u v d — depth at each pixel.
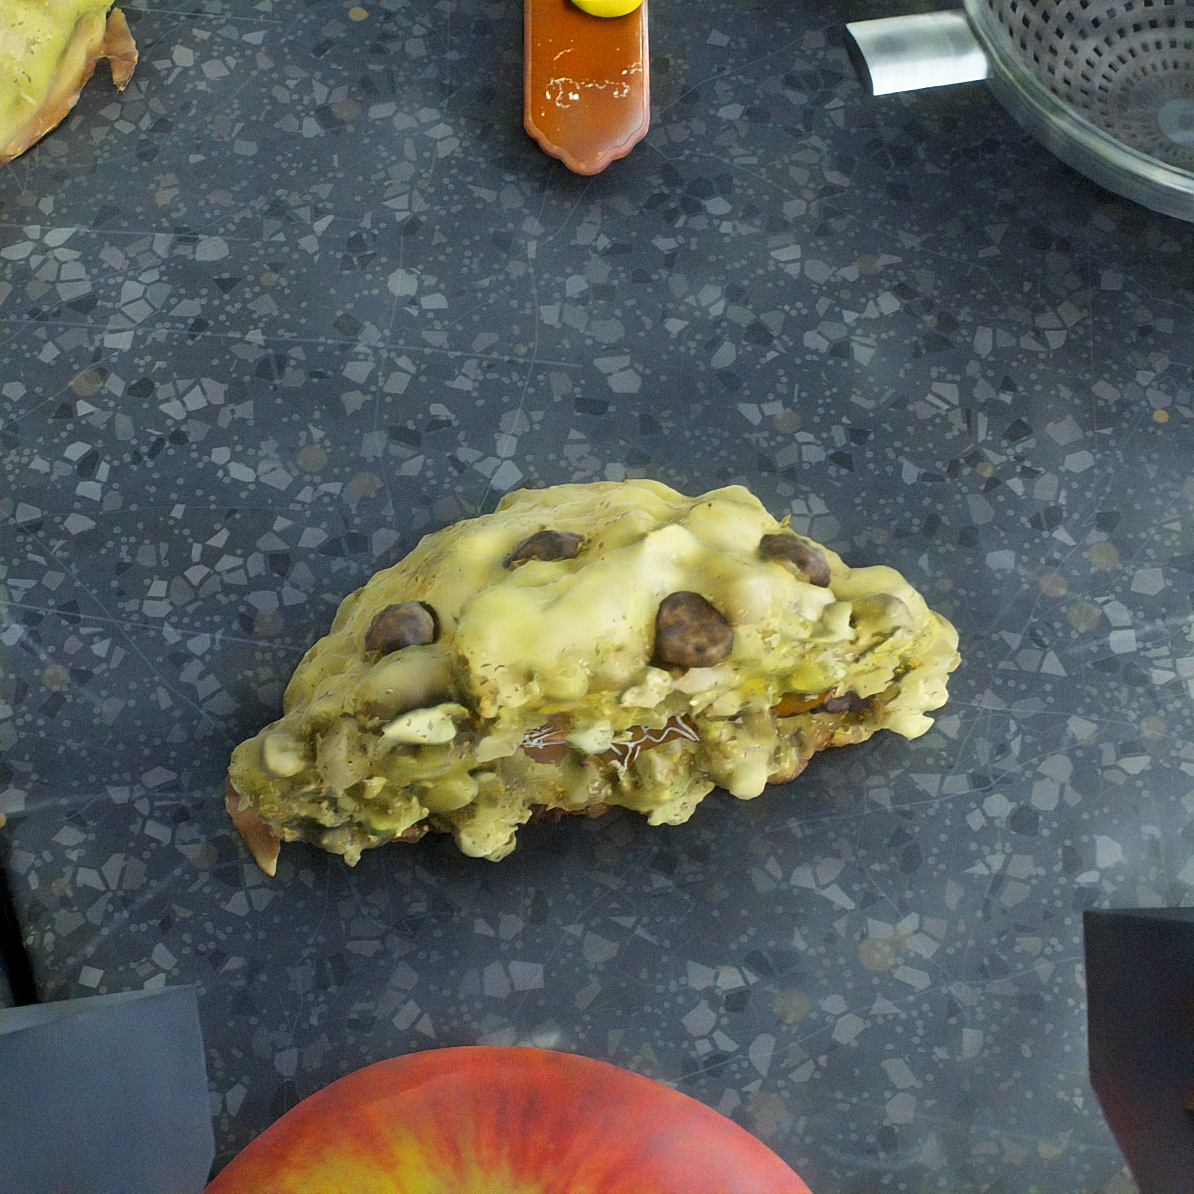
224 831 0.296
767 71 0.355
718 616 0.273
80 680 0.304
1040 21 0.349
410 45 0.354
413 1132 0.223
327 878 0.294
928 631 0.293
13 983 0.295
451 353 0.330
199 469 0.319
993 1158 0.282
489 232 0.339
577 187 0.344
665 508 0.290
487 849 0.288
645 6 0.346
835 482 0.323
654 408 0.327
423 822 0.296
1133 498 0.324
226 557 0.314
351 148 0.345
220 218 0.338
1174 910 0.138
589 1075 0.230
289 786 0.281
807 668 0.280
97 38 0.348
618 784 0.291
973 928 0.295
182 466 0.319
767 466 0.324
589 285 0.336
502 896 0.294
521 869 0.296
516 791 0.287
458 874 0.295
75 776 0.298
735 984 0.290
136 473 0.319
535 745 0.286
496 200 0.342
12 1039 0.116
